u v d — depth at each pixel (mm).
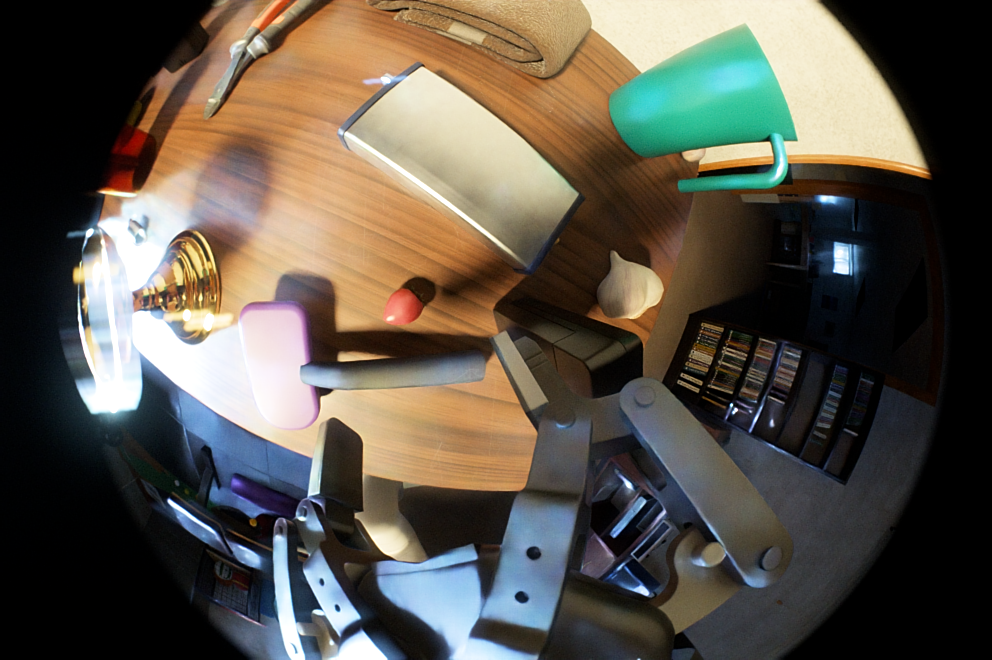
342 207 136
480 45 130
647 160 234
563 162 195
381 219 150
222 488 463
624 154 219
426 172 131
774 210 2684
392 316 145
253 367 99
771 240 2640
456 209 144
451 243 174
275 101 81
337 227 138
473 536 1208
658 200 252
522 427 237
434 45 121
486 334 201
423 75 109
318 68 88
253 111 73
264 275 119
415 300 154
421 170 129
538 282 210
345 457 75
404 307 148
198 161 56
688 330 1530
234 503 496
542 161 158
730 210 1672
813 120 84
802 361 830
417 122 119
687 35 116
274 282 124
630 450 57
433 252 171
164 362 63
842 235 1495
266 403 105
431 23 101
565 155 194
